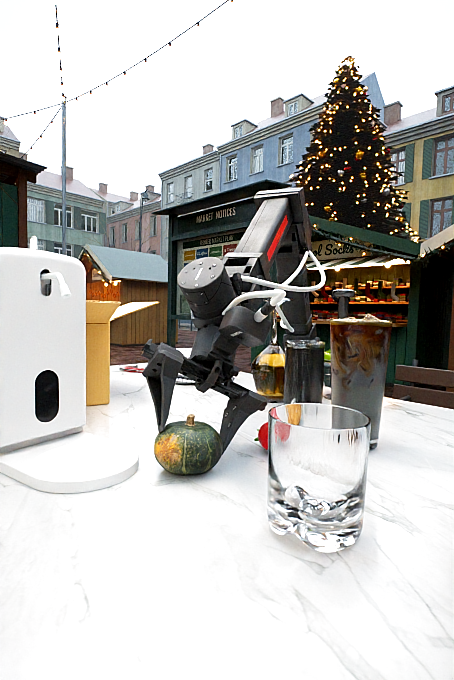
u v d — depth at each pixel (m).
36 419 0.433
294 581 0.245
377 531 0.305
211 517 0.319
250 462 0.440
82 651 0.190
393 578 0.250
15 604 0.219
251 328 0.413
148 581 0.241
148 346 0.439
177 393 0.804
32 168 3.307
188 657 0.189
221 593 0.233
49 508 0.327
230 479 0.394
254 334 0.413
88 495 0.352
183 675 0.179
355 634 0.205
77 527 0.299
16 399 0.413
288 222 0.685
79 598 0.225
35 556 0.263
